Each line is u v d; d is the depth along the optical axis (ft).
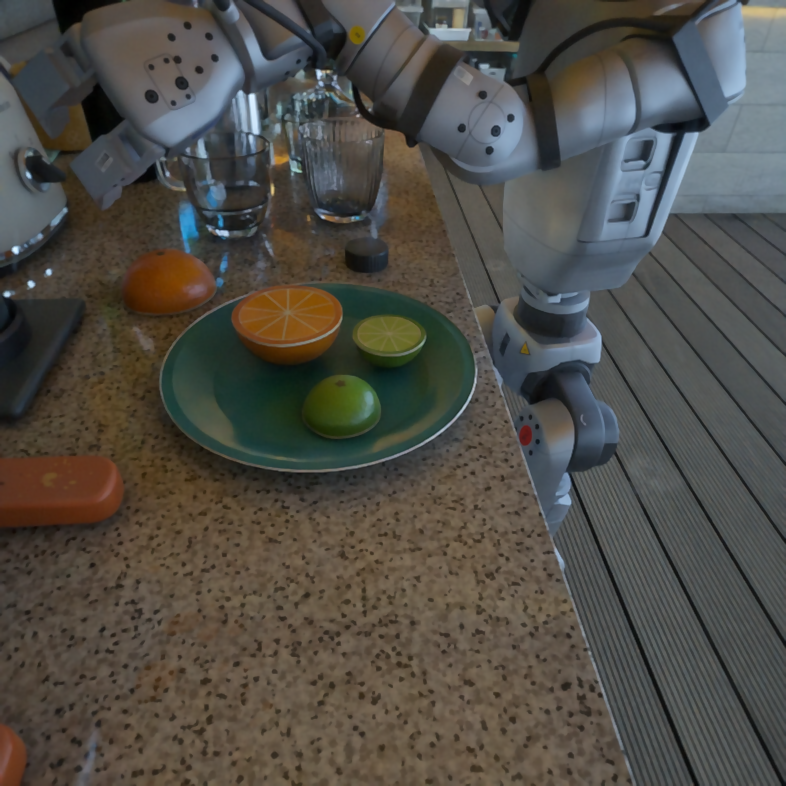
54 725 0.769
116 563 0.958
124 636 0.864
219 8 1.189
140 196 2.135
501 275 8.146
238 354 1.379
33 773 0.727
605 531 4.824
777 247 9.054
